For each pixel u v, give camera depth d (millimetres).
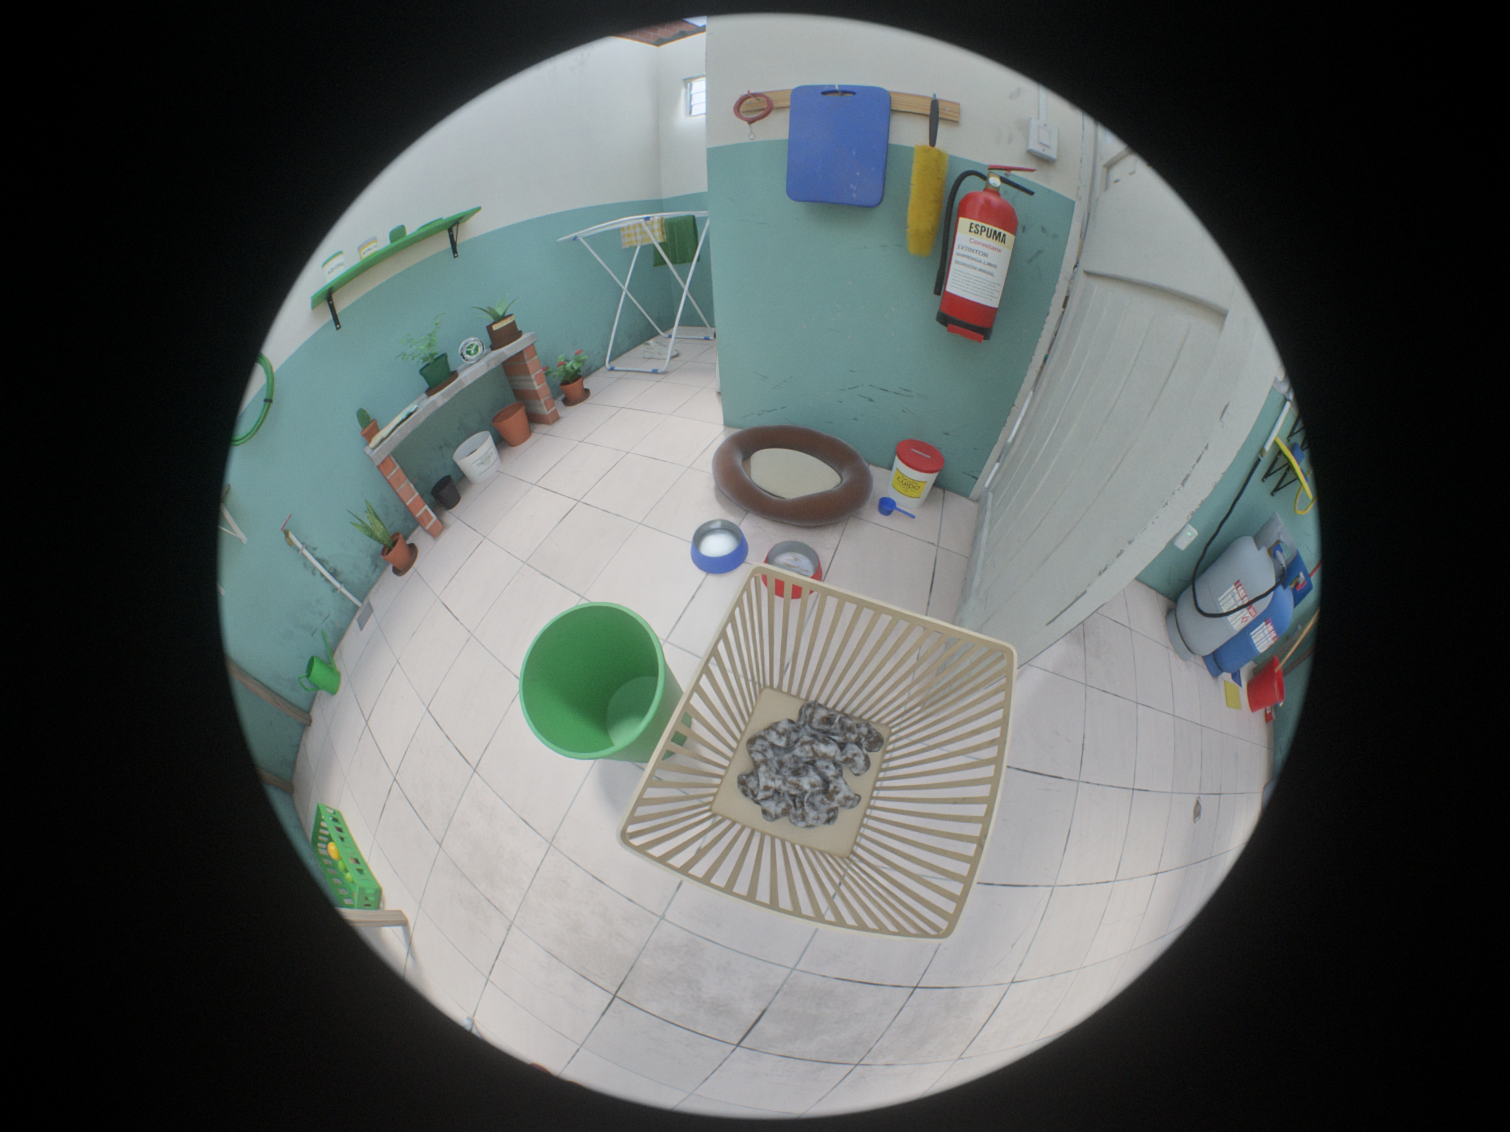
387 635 779
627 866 523
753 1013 305
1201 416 114
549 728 459
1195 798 366
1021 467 767
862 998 321
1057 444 523
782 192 595
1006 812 567
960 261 507
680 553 1003
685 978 361
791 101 304
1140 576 931
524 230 878
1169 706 620
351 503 713
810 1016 296
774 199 619
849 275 753
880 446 1178
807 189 525
